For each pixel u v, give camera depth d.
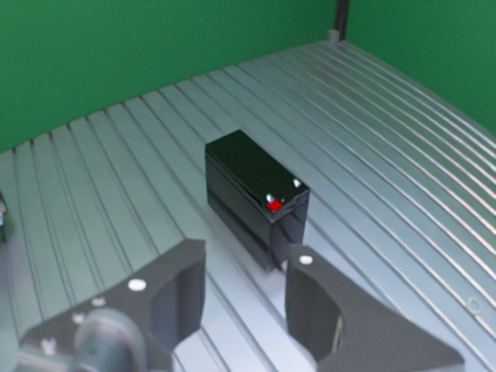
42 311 0.441
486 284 0.468
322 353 0.120
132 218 0.552
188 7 0.783
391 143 0.710
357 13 1.018
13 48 0.588
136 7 0.712
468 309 0.439
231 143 0.522
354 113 0.783
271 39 0.967
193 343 0.416
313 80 0.885
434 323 0.431
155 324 0.112
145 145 0.682
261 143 0.702
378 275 0.488
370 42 1.016
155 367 0.080
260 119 0.761
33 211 0.553
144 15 0.732
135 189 0.597
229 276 0.485
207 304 0.454
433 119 0.789
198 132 0.716
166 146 0.681
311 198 0.593
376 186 0.617
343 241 0.531
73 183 0.604
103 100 0.768
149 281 0.118
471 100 0.792
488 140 0.746
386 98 0.842
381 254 0.515
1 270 0.465
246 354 0.409
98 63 0.721
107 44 0.713
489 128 0.767
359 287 0.121
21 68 0.618
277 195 0.450
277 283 0.479
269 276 0.486
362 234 0.540
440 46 0.821
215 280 0.480
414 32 0.876
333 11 1.049
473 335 0.411
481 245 0.522
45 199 0.592
